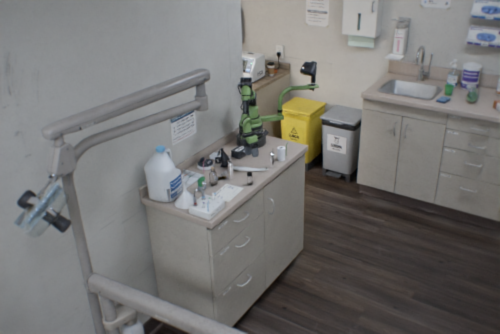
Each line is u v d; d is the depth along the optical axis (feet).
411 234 12.289
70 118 5.906
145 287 9.281
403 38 13.016
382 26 13.497
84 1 6.793
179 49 8.575
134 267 8.896
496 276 10.909
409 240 12.083
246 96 8.950
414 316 9.948
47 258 7.262
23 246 6.877
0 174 6.349
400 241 12.056
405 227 12.546
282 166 9.451
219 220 8.050
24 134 6.501
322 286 10.754
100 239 8.052
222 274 8.622
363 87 14.481
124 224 8.433
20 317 7.105
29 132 6.554
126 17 7.458
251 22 15.606
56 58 6.636
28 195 5.694
